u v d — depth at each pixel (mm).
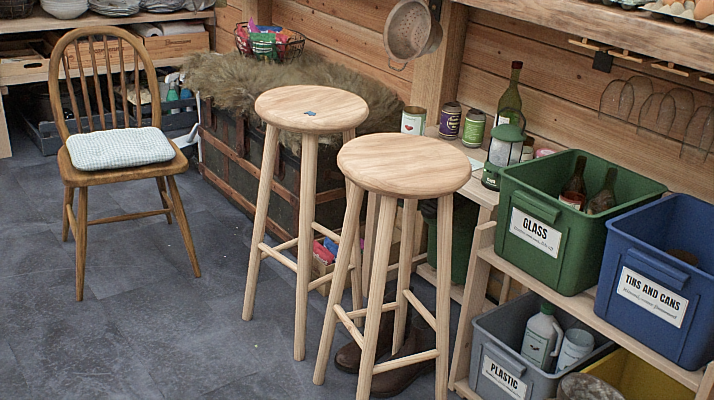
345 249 1777
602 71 1871
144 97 3607
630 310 1487
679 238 1674
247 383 2005
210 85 2748
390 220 1565
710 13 1300
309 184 1899
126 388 1953
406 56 2112
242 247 2683
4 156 3255
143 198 2991
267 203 2072
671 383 1789
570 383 1555
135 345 2121
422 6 2063
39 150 3365
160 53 3546
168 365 2051
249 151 2728
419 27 2119
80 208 2221
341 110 1888
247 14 3221
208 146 3041
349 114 1862
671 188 1796
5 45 3440
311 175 1892
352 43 2754
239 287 2439
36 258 2514
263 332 2221
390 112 2478
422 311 1870
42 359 2036
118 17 3353
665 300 1408
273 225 2685
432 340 2030
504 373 1851
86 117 3346
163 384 1978
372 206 2273
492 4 1678
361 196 1704
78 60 2376
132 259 2552
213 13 3622
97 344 2113
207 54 2887
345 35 2779
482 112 2161
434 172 1556
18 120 3603
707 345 1378
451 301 2452
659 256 1392
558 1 1522
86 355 2065
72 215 2445
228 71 2670
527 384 1790
